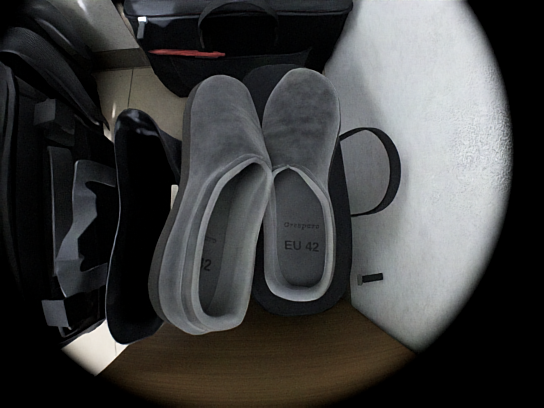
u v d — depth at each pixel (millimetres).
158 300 174
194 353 268
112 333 210
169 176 497
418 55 247
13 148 317
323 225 274
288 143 256
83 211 172
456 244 199
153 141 378
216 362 249
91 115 458
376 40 330
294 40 407
